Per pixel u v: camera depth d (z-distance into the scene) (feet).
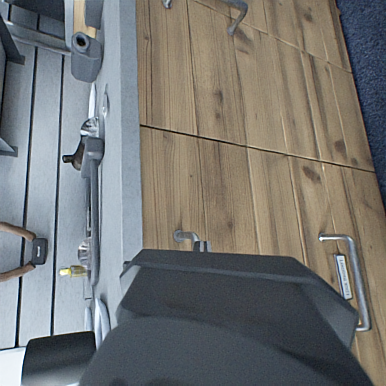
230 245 0.870
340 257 1.093
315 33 1.433
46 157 1.925
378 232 1.275
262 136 1.058
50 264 1.785
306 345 0.172
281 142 1.102
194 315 0.202
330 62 1.437
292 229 1.016
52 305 1.775
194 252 0.381
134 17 0.823
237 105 1.034
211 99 0.979
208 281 0.290
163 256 0.387
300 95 1.241
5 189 1.765
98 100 1.347
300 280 0.252
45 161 1.916
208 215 0.858
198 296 0.261
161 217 0.781
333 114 1.331
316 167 1.171
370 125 1.596
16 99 1.922
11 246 1.709
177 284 0.296
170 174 0.827
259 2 1.259
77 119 2.092
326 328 0.185
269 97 1.133
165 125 0.862
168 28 0.962
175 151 0.855
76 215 1.929
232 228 0.890
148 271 0.352
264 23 1.239
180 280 0.306
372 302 1.134
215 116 0.969
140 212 0.689
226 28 1.108
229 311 0.225
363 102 1.638
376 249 1.236
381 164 1.534
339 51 1.509
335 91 1.391
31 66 2.023
